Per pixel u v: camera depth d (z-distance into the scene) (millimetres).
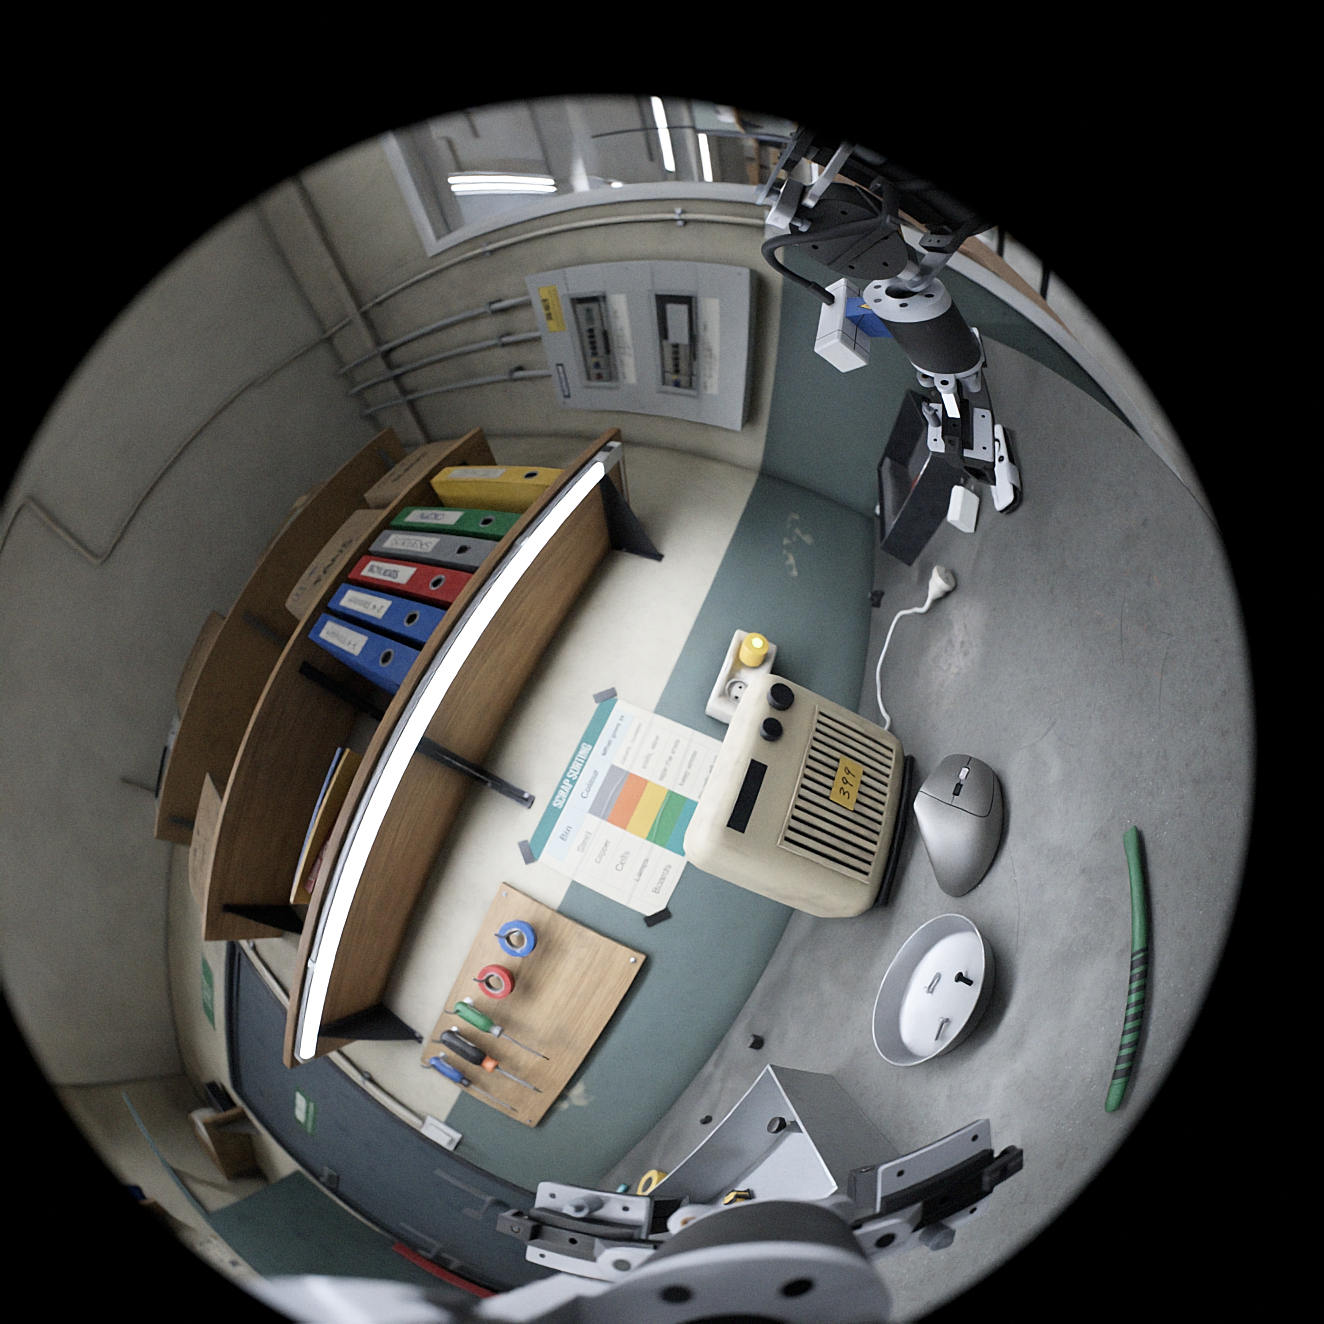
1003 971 98
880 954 251
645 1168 316
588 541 655
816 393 477
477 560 470
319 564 571
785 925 521
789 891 313
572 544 610
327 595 522
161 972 546
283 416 576
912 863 272
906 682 415
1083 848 68
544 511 483
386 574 497
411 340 557
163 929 635
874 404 410
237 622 606
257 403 429
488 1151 425
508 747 660
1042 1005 50
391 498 611
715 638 669
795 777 334
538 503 481
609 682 670
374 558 519
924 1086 97
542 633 663
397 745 409
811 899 306
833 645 638
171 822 502
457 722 537
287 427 629
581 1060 482
